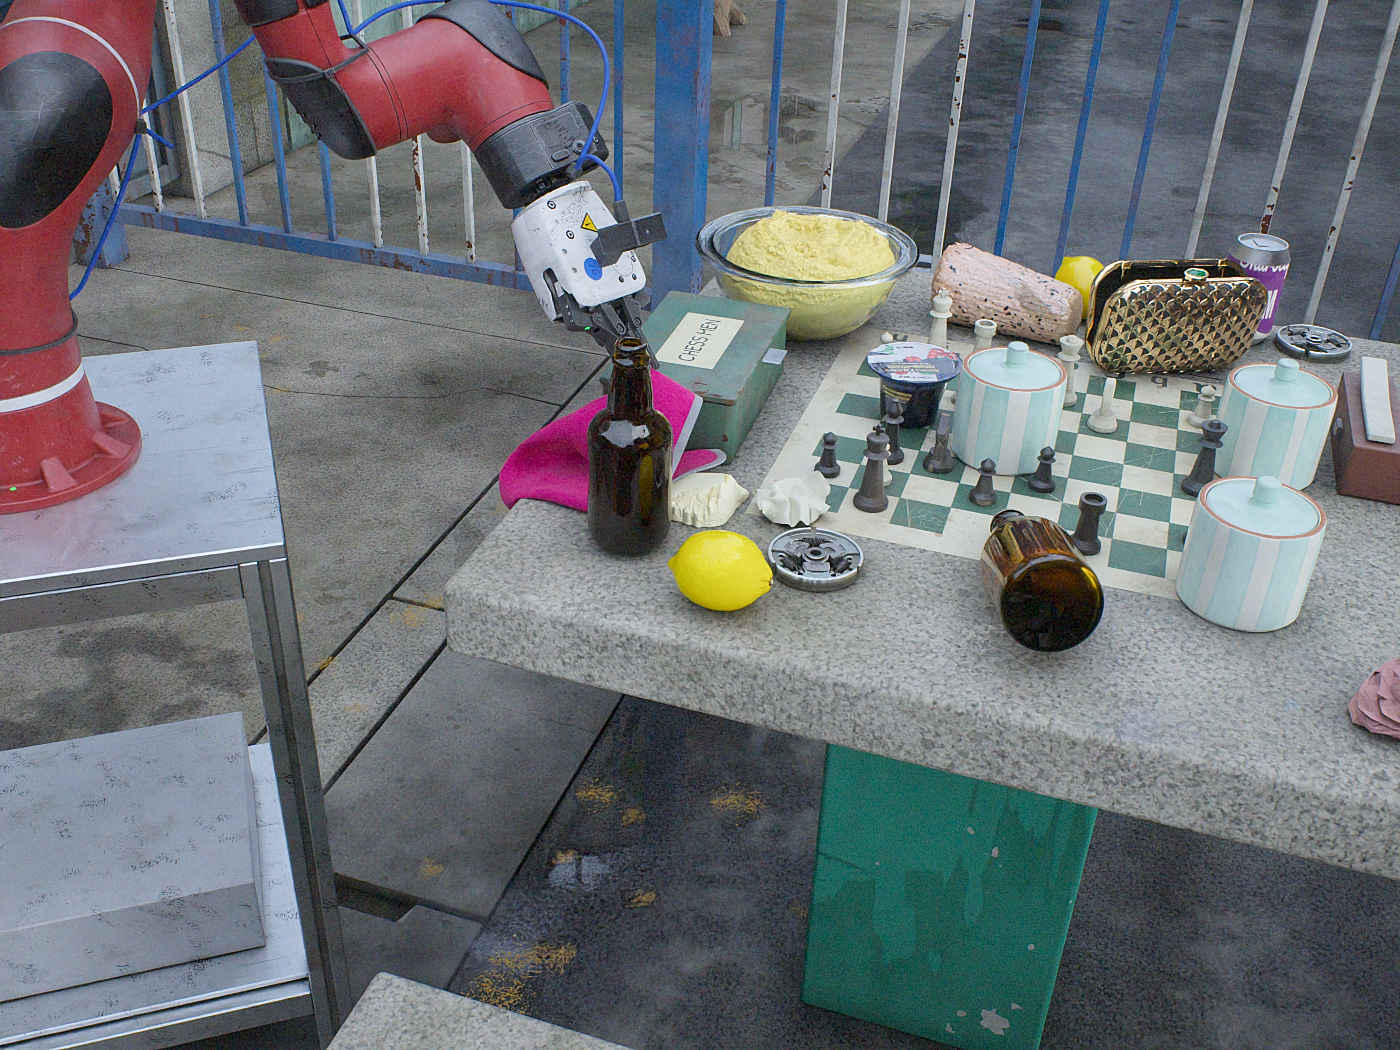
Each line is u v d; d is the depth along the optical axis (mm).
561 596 1134
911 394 1372
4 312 1174
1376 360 1392
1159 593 1165
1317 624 1135
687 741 2074
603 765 2024
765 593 1147
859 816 1497
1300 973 1743
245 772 1626
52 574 1159
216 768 1629
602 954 1732
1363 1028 1675
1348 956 1768
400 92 1175
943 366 1381
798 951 1746
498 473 2722
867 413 1423
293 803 1360
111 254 3517
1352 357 1579
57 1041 1439
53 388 1245
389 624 2295
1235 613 1114
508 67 1203
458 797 1958
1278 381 1296
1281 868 1894
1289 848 1003
